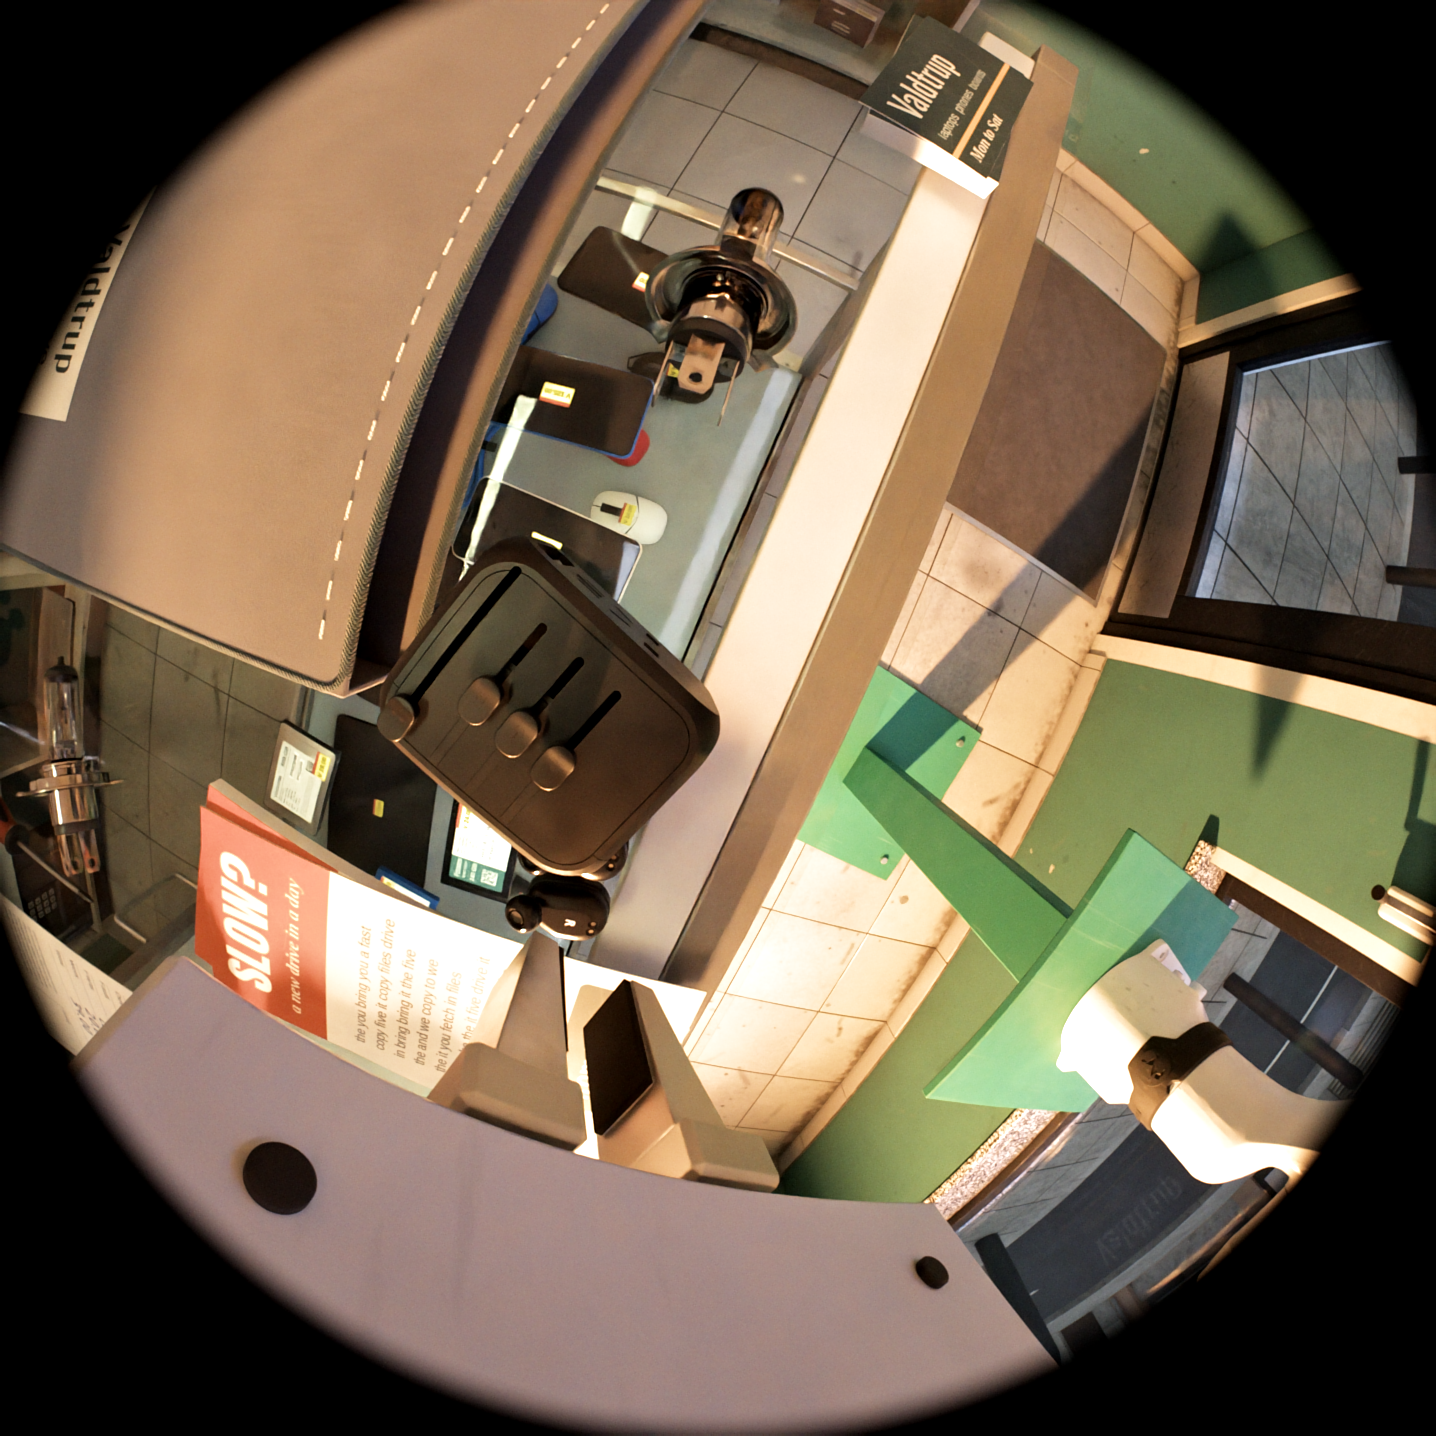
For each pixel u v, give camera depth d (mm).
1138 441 1131
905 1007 1370
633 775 116
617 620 119
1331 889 484
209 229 82
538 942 101
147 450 95
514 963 99
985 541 1144
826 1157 1329
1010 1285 1669
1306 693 630
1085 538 1168
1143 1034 356
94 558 98
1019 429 1092
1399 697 445
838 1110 1400
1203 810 785
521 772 113
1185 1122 269
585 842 118
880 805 1014
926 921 1345
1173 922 430
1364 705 509
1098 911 404
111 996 160
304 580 112
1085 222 986
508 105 90
